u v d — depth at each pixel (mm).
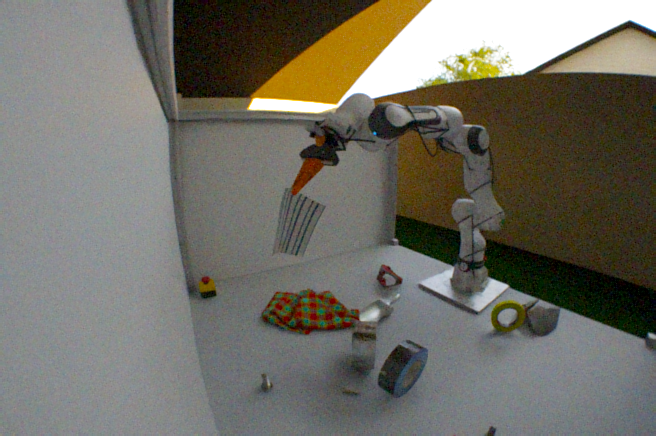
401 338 792
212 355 678
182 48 3706
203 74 4589
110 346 106
